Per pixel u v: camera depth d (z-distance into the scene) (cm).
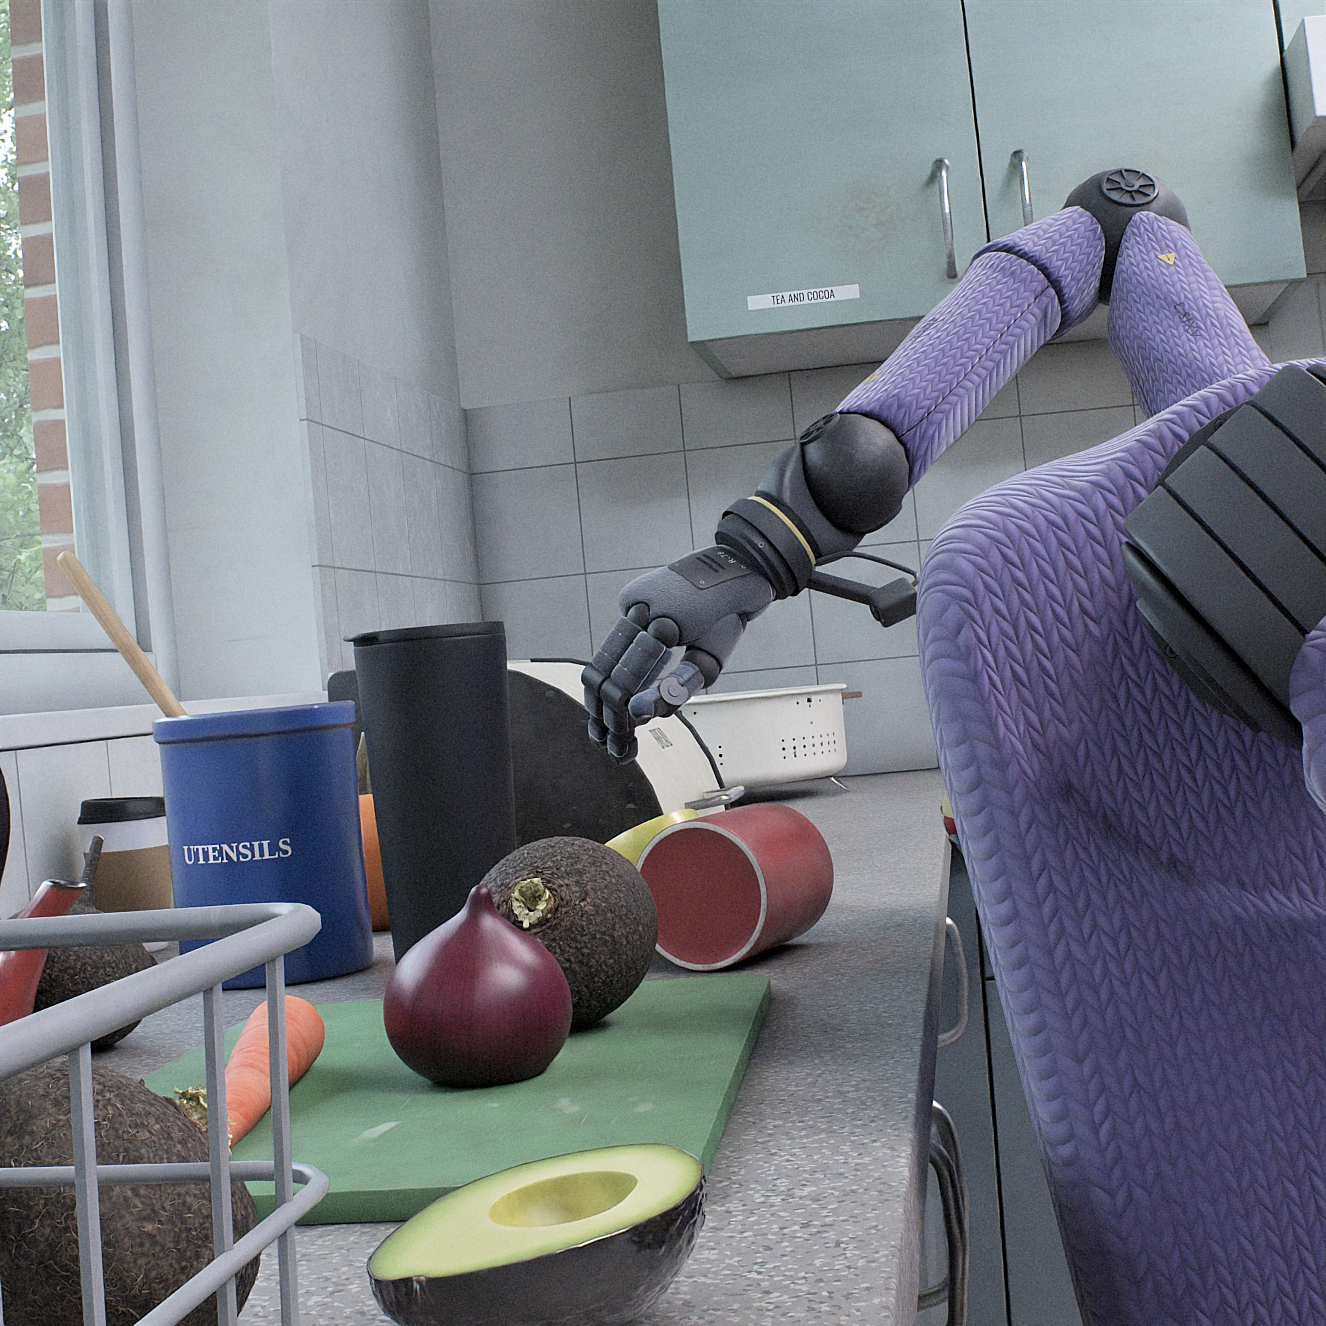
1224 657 60.9
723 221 233.6
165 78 204.8
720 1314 49.4
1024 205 224.1
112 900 135.7
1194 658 62.9
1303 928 69.3
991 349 123.4
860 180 231.3
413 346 250.2
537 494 270.2
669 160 267.8
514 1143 65.7
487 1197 49.6
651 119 268.1
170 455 205.1
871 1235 55.1
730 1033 82.2
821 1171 62.7
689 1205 47.6
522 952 76.1
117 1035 96.5
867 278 231.3
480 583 271.4
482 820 107.3
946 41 229.6
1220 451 62.8
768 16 232.6
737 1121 70.8
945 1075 206.2
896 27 230.4
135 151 204.0
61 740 140.0
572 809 151.6
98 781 146.4
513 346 271.2
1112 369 259.0
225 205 204.0
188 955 30.8
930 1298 116.0
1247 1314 69.9
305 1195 35.1
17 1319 45.4
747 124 233.1
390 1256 46.1
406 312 248.2
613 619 268.9
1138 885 70.9
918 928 115.6
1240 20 224.7
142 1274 44.6
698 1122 66.4
